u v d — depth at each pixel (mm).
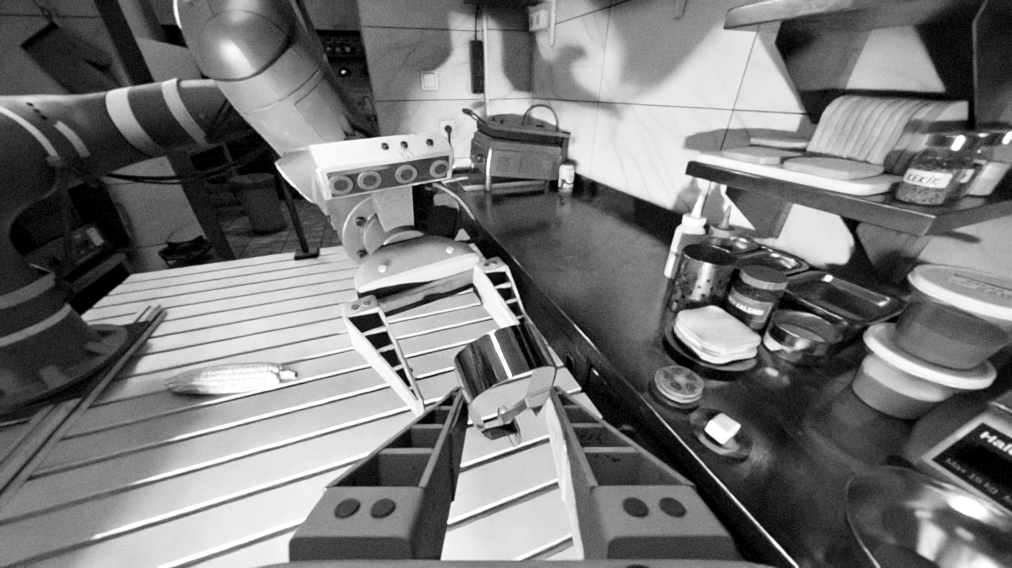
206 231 1707
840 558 332
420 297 237
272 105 259
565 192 1494
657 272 850
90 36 1257
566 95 1537
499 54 1700
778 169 566
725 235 686
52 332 503
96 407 515
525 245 1002
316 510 64
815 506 374
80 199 1389
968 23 504
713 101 900
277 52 240
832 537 348
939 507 336
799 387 523
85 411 508
